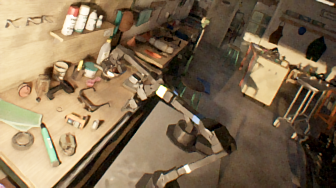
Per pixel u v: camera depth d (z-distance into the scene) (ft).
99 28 5.165
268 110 13.208
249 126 10.753
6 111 3.300
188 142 4.121
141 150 3.707
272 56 15.709
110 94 4.706
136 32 8.714
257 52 14.241
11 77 3.697
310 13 20.070
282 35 20.930
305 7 20.232
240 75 17.616
